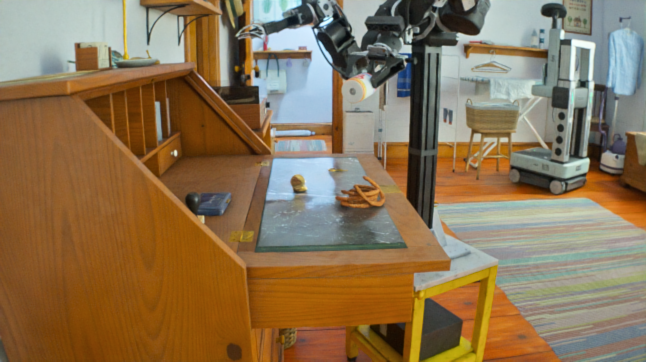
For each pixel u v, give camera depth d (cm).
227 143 137.1
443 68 456.7
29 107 55.1
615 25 434.1
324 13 117.4
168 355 67.4
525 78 466.8
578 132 364.9
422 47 121.8
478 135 479.5
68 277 62.4
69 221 60.1
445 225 293.1
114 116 89.9
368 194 91.8
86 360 66.7
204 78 308.3
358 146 442.5
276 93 570.3
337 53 124.8
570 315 184.2
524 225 290.1
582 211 314.8
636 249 246.7
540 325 179.0
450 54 453.3
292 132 584.9
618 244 255.3
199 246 62.9
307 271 67.8
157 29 172.2
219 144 136.9
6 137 55.8
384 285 69.6
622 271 220.8
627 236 266.7
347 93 93.9
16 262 61.0
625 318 177.2
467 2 99.3
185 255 63.1
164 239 62.1
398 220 85.8
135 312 64.9
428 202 135.1
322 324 70.5
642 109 404.3
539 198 346.8
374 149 471.3
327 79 581.9
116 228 61.1
